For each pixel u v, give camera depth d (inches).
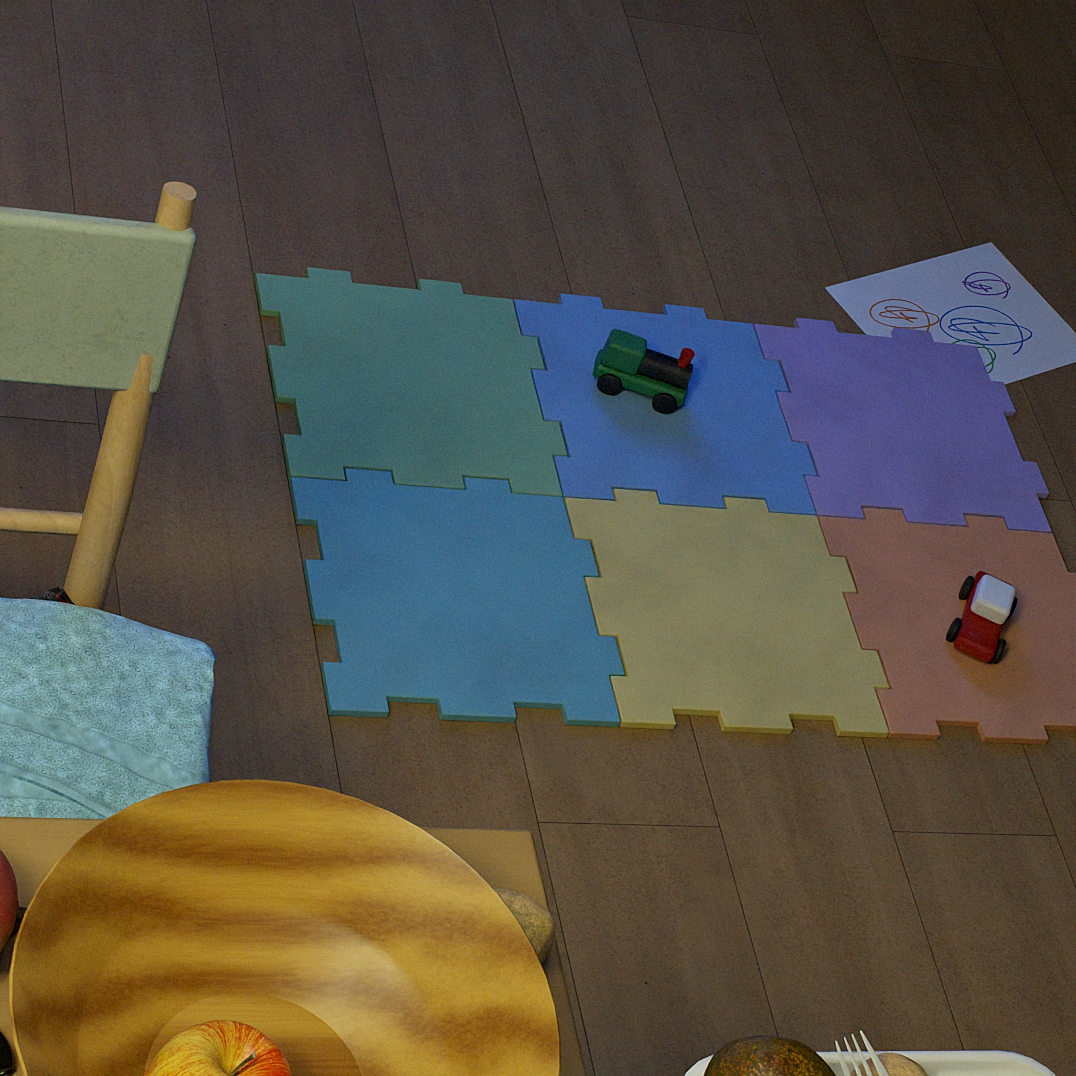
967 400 124.37
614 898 98.59
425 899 56.02
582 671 105.15
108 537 72.13
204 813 55.16
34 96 118.26
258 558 104.19
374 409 111.29
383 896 56.21
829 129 136.27
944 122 140.08
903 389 123.40
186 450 106.83
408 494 108.61
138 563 102.06
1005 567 117.38
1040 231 136.21
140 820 54.27
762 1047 55.13
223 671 99.85
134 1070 53.52
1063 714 112.29
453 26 131.82
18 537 101.02
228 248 115.65
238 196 118.15
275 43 126.35
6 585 99.28
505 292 119.59
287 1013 55.74
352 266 117.46
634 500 112.65
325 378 111.60
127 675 71.90
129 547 102.45
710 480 115.01
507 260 121.13
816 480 117.22
